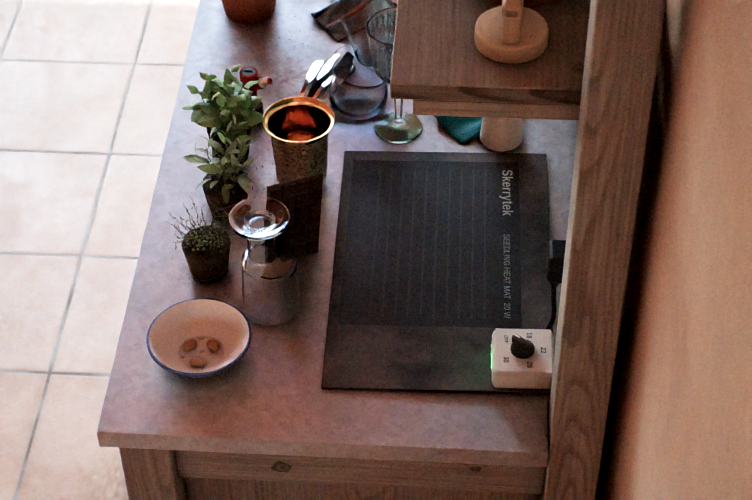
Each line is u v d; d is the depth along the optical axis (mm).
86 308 3223
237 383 1890
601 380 1739
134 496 1944
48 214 3419
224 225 2080
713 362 1188
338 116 2231
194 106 2118
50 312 3217
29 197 3458
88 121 3634
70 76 3750
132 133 3603
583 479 1862
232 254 2042
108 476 2925
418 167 2145
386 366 1898
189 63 2320
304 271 2019
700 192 1286
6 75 3756
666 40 1547
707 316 1225
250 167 2159
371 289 1988
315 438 1830
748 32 1093
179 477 1954
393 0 2375
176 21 3895
